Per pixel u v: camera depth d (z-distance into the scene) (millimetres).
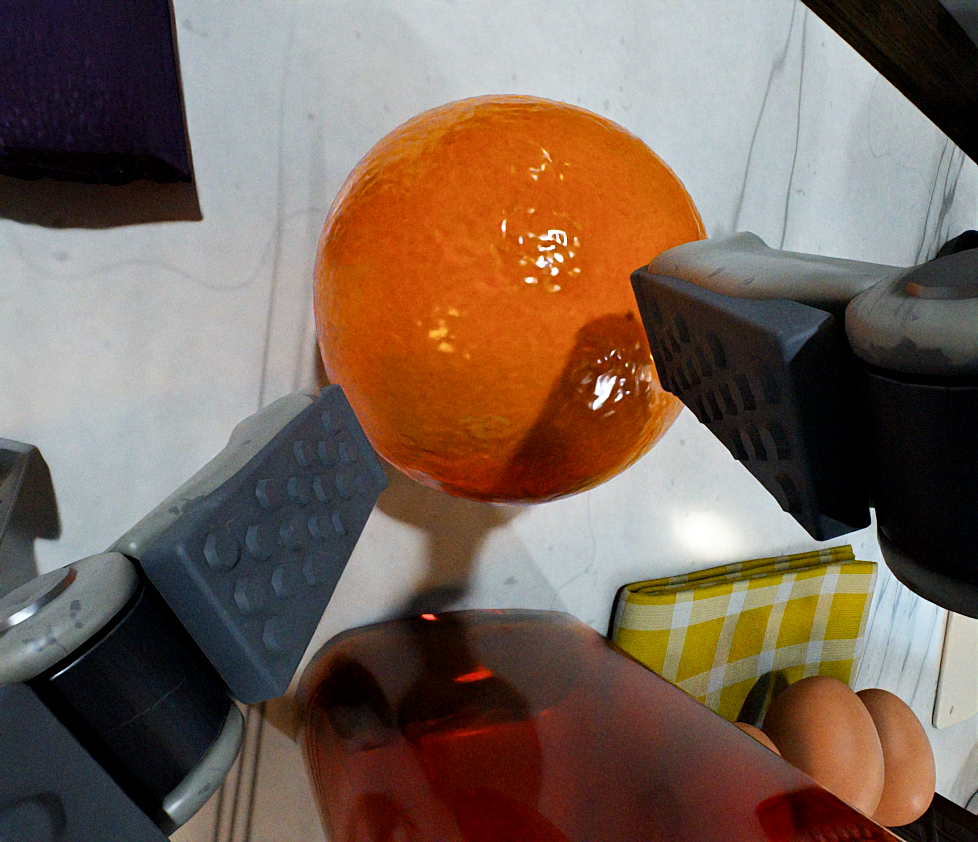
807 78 209
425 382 80
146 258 113
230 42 115
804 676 247
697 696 210
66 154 90
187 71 112
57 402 108
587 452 87
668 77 175
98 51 90
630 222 78
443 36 137
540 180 75
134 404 115
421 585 154
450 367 78
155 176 103
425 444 87
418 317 77
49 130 87
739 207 199
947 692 355
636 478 190
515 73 148
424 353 78
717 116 188
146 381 115
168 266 115
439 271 75
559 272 74
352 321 84
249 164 120
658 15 170
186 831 131
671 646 193
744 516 223
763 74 196
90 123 90
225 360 122
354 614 145
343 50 126
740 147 195
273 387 128
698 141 185
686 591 195
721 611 207
